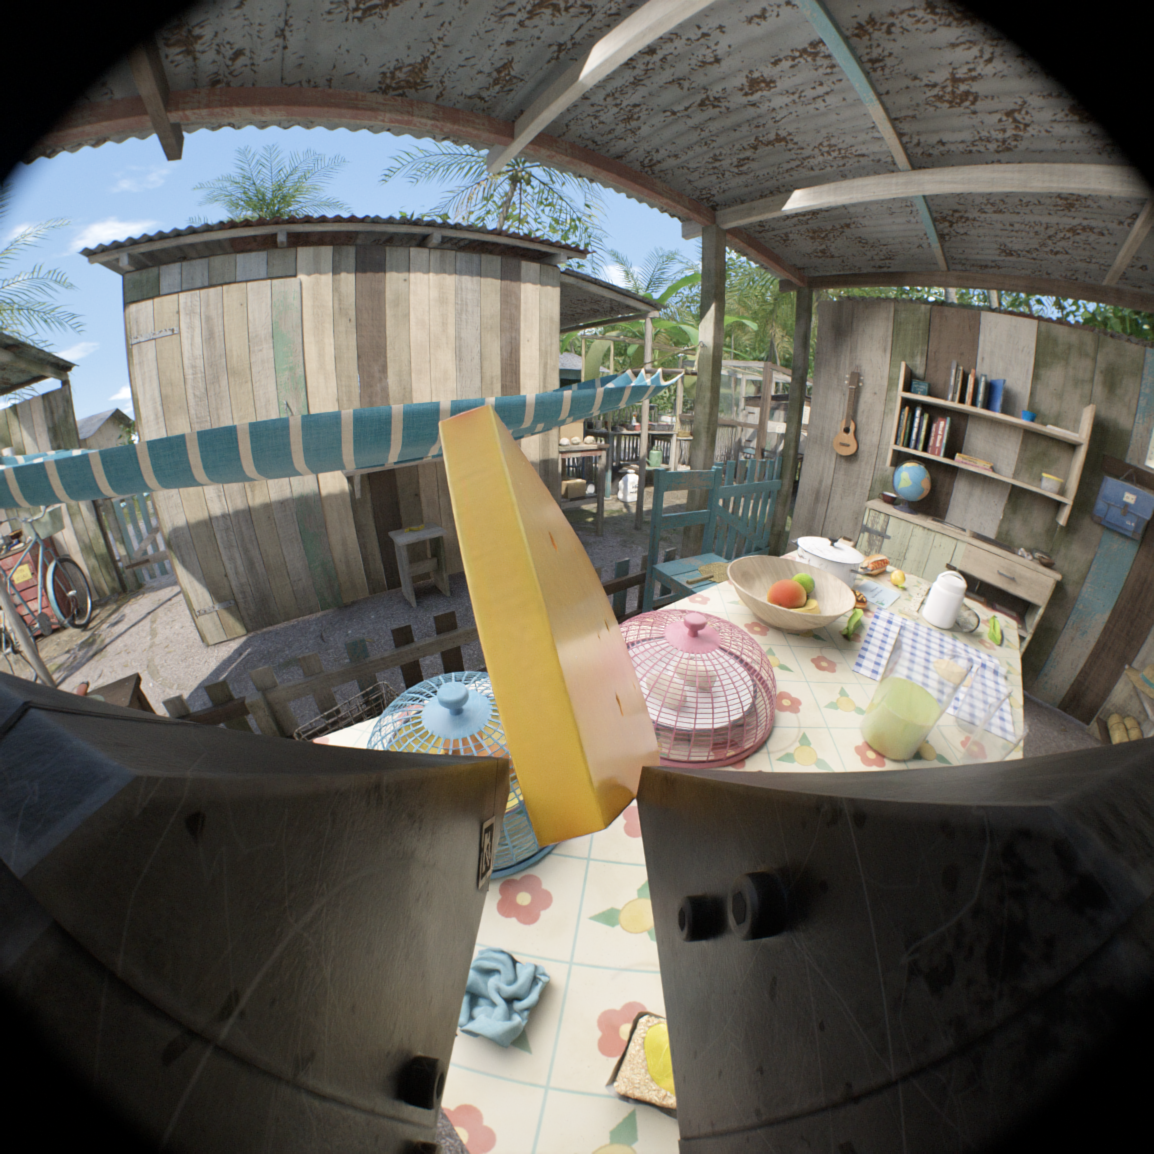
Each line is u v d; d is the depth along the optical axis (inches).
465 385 91.68
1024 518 54.01
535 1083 6.88
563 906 13.00
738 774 2.03
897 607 35.40
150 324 42.06
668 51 18.87
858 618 31.57
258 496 71.45
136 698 24.52
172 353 47.74
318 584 87.64
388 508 92.86
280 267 54.21
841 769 18.39
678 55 19.22
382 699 53.04
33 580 59.76
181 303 44.43
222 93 12.00
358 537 90.81
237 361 57.42
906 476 68.62
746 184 45.00
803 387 90.67
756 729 19.69
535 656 2.98
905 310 61.40
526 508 3.93
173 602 93.33
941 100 13.28
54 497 16.96
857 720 21.66
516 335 93.31
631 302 109.68
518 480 4.06
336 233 60.24
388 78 20.15
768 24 12.61
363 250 62.58
